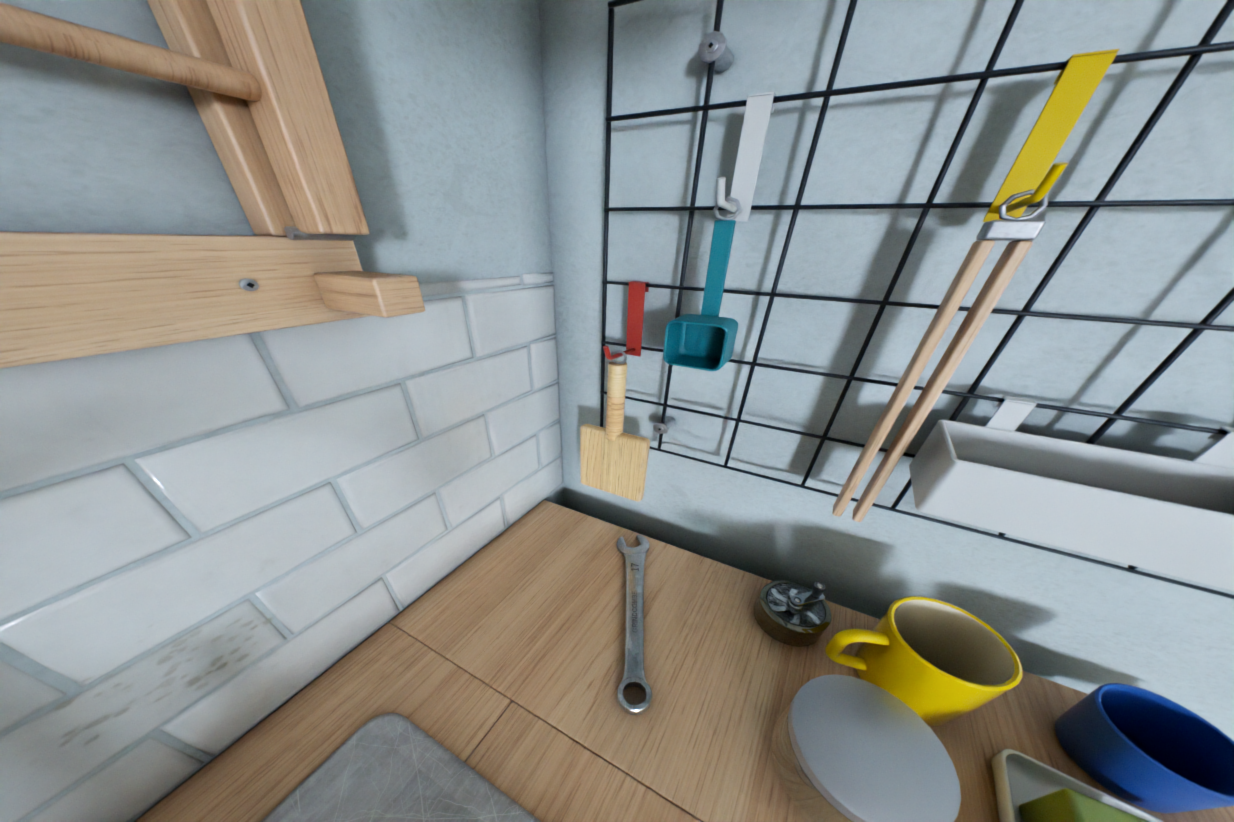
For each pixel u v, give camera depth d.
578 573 0.446
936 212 0.262
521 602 0.409
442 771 0.276
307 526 0.284
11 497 0.170
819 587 0.373
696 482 0.483
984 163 0.241
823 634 0.383
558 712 0.315
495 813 0.256
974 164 0.243
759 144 0.262
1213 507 0.251
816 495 0.415
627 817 0.258
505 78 0.302
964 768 0.287
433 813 0.257
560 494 0.613
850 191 0.277
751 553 0.502
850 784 0.231
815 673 0.348
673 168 0.320
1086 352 0.264
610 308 0.413
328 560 0.307
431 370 0.332
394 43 0.234
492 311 0.366
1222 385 0.243
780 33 0.253
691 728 0.306
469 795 0.264
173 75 0.146
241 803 0.260
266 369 0.232
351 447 0.293
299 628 0.305
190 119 0.177
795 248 0.310
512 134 0.324
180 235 0.173
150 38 0.161
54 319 0.152
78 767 0.218
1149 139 0.210
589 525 0.521
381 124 0.242
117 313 0.164
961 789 0.276
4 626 0.180
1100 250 0.238
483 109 0.295
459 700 0.321
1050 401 0.286
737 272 0.338
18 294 0.143
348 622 0.343
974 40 0.220
